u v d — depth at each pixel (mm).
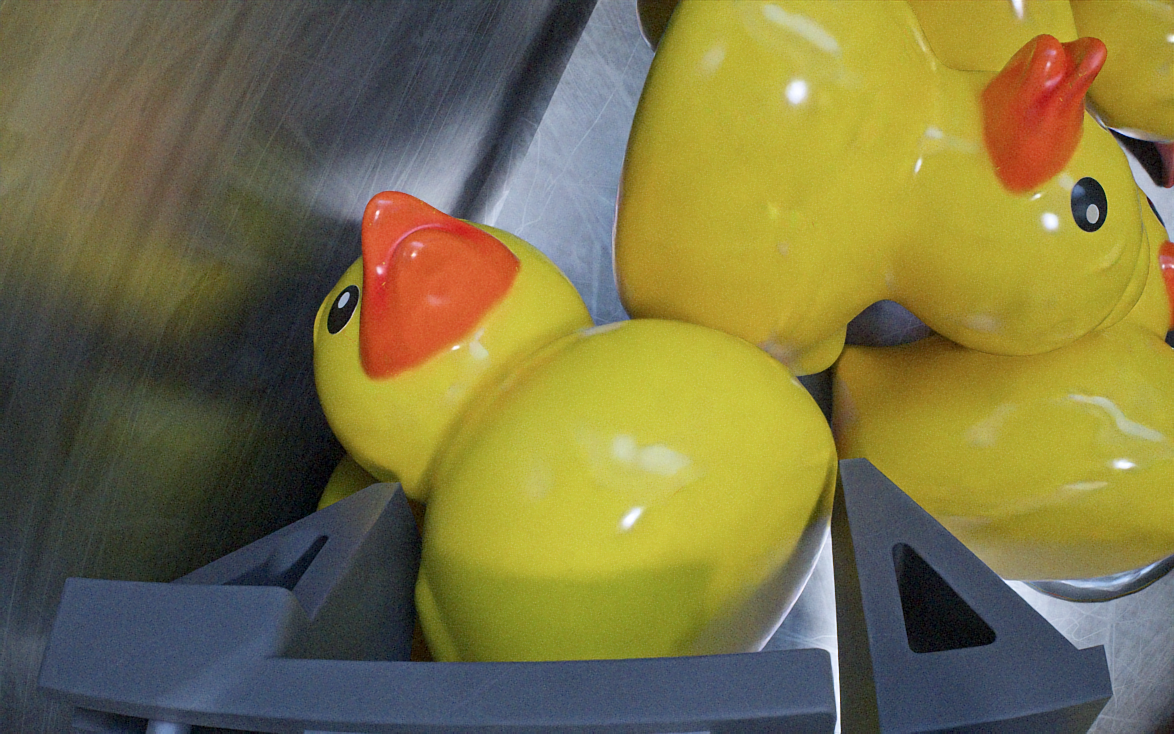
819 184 142
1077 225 138
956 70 155
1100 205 138
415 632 174
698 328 142
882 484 138
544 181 243
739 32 137
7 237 100
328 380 160
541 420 127
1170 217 223
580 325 161
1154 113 189
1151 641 220
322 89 155
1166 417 155
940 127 146
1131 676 220
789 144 139
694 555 124
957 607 124
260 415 183
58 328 117
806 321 163
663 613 126
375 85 171
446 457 142
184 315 145
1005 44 166
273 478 199
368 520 136
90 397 129
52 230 108
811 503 143
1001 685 111
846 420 196
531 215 243
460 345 151
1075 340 155
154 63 114
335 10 148
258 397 179
